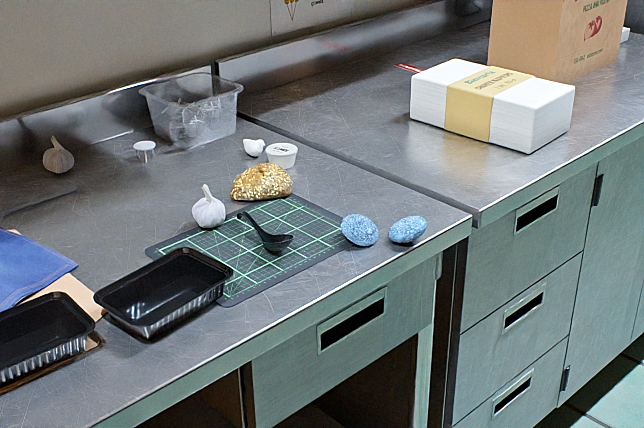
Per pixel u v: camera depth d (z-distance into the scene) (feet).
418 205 4.476
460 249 4.661
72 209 4.491
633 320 7.087
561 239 5.460
